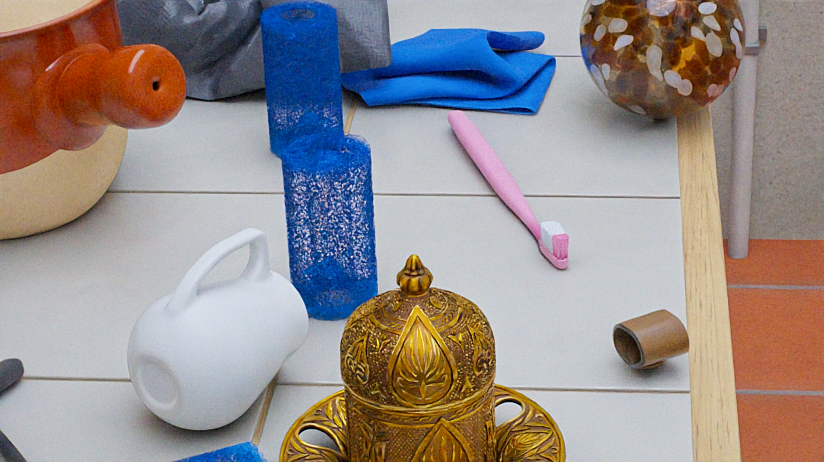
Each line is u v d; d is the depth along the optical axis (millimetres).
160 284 1029
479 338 812
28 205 1054
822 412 2258
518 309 994
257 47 1209
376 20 1203
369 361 805
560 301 999
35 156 1038
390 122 1196
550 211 1086
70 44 1028
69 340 982
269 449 891
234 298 892
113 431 908
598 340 964
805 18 2475
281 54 1122
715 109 2547
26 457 891
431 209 1093
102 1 1039
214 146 1175
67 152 1049
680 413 905
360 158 959
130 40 1226
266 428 906
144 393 889
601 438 890
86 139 1051
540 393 924
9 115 1022
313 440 896
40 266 1051
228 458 809
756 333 2418
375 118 1202
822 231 2617
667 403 913
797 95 2526
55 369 958
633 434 891
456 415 813
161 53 1001
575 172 1127
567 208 1088
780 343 2395
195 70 1235
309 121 1139
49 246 1071
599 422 901
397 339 804
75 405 929
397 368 799
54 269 1047
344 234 969
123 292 1023
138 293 1021
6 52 1006
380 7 1211
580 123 1185
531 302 999
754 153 2572
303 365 954
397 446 816
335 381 940
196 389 870
